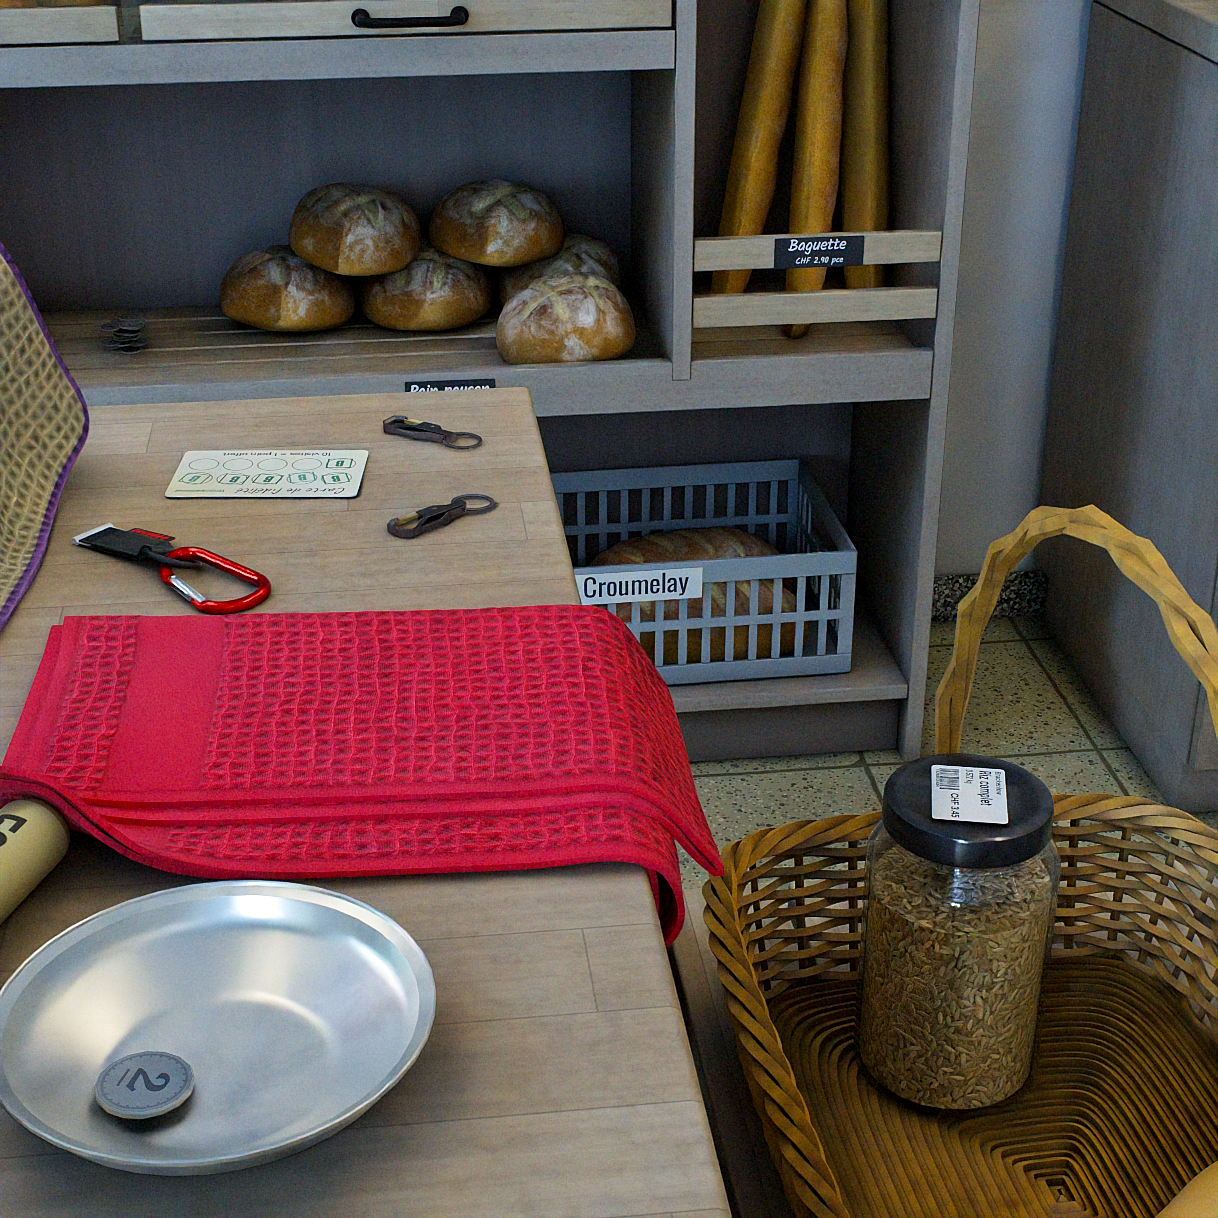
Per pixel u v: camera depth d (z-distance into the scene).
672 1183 0.522
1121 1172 0.971
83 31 1.975
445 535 0.888
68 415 0.937
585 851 0.650
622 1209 0.513
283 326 2.325
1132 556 0.802
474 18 2.014
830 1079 1.033
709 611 2.392
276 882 0.604
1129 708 2.499
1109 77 2.391
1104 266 2.443
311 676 0.750
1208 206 2.128
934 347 2.236
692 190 2.120
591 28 2.034
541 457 0.971
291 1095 0.551
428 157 2.422
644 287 2.398
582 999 0.591
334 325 2.353
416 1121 0.543
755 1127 1.008
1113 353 2.429
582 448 2.620
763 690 2.423
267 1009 0.585
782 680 2.445
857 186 2.363
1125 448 2.408
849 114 2.359
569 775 0.684
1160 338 2.280
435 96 2.390
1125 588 2.435
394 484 0.940
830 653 2.487
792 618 2.411
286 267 2.325
